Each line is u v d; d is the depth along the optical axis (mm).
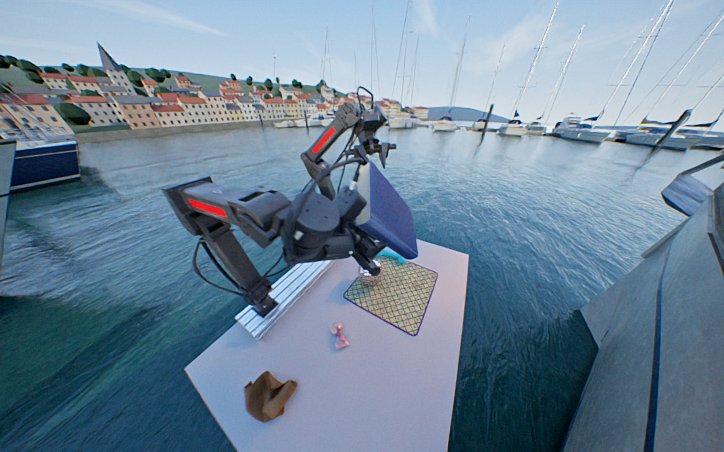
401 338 531
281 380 437
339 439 347
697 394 225
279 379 439
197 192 278
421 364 468
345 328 560
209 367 454
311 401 402
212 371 447
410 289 685
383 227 323
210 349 494
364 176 360
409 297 654
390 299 649
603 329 1192
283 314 590
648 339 439
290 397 407
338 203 265
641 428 292
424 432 353
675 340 331
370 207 305
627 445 301
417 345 511
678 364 290
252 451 328
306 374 450
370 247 279
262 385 415
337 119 545
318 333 546
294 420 371
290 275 701
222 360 471
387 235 343
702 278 345
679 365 286
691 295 354
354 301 644
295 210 179
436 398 403
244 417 372
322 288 696
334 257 279
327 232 199
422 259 830
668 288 469
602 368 668
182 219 330
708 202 554
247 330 547
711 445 176
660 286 531
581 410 676
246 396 367
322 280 730
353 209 252
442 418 371
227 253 403
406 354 491
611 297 1212
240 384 425
